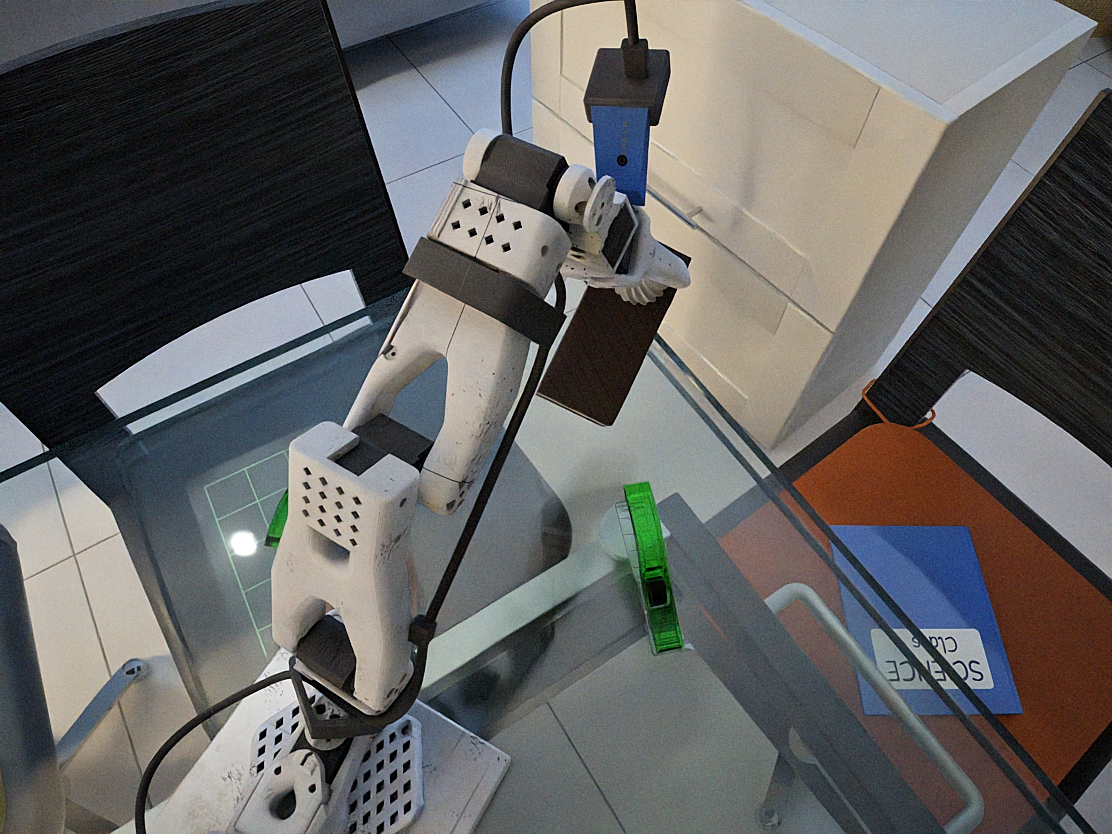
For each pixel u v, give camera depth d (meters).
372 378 0.305
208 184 0.749
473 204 0.294
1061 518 1.365
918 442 0.883
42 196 0.664
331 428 0.290
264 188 0.779
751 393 1.365
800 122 0.941
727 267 1.216
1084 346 0.729
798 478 0.856
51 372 0.742
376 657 0.316
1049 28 0.889
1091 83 2.120
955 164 0.908
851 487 0.849
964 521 0.828
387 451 0.295
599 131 0.346
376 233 0.864
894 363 0.872
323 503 0.282
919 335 0.834
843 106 0.870
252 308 1.601
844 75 0.845
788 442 1.443
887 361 1.554
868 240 0.951
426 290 0.304
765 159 1.025
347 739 0.387
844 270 1.013
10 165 0.634
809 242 1.046
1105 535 1.347
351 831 0.407
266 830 0.353
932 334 0.824
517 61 2.111
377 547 0.280
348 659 0.343
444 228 0.296
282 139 0.752
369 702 0.337
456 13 2.243
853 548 0.802
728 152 1.075
